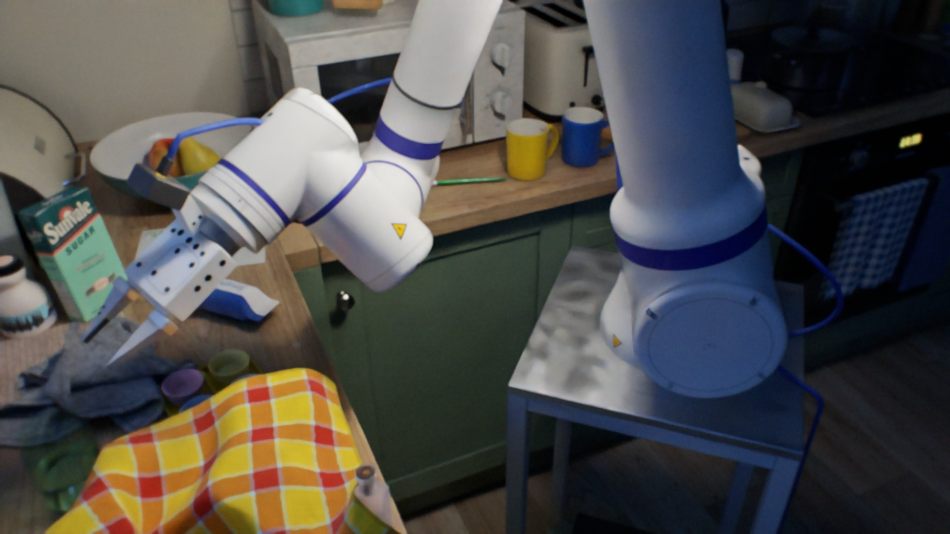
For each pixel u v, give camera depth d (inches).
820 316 80.73
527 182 57.55
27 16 58.32
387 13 57.40
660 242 29.63
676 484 78.83
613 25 26.22
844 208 68.64
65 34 59.98
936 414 86.42
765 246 30.73
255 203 31.10
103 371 37.92
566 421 60.62
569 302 47.26
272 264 48.96
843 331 86.31
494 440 71.77
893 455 81.61
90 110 63.62
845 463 80.78
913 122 70.07
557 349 43.63
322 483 30.45
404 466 68.53
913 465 80.43
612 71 27.45
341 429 33.93
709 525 74.67
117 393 38.03
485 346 64.73
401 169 36.43
